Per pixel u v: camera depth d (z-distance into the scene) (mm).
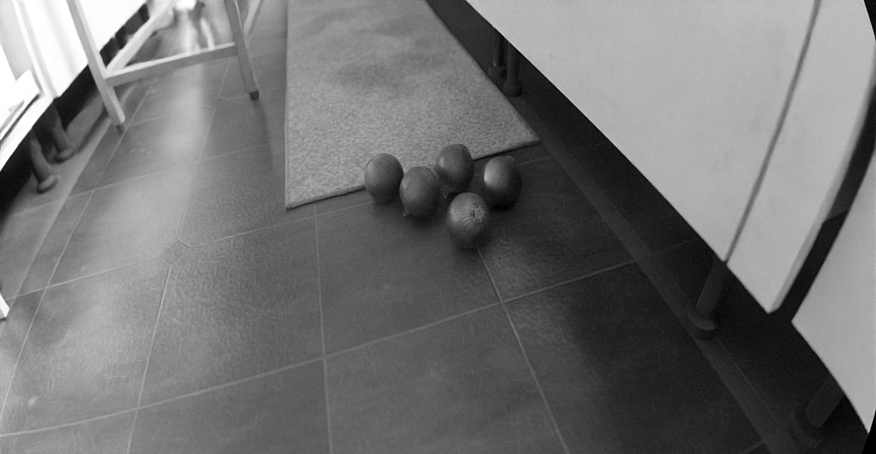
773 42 289
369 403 501
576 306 578
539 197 744
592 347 532
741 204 348
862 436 394
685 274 600
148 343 578
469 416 482
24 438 471
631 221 686
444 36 1301
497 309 584
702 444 433
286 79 1177
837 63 240
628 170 781
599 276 611
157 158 937
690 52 375
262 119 1021
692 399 470
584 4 529
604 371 507
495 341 549
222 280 657
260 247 704
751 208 340
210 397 517
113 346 577
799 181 290
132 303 633
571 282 607
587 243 659
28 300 648
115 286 661
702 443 434
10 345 580
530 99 996
